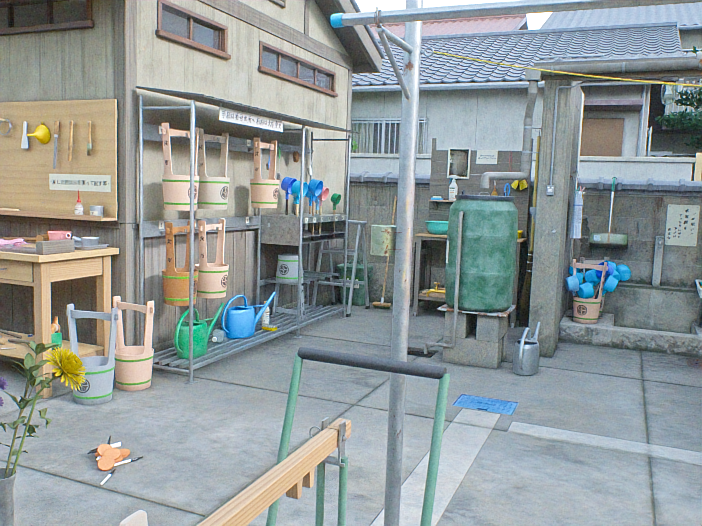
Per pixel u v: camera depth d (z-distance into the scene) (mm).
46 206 4154
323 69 6259
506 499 2596
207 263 4572
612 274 5552
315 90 6164
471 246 4457
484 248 4433
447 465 2901
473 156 6336
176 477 2688
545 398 3907
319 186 5567
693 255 5796
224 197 4374
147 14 3994
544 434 3317
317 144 6290
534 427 3412
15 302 4394
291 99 5748
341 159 6837
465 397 3880
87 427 3195
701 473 2904
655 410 3753
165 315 4372
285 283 5366
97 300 3963
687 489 2739
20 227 4313
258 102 5249
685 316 5761
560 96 4705
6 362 4262
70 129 3967
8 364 4218
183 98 4275
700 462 3027
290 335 5328
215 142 4664
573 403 3830
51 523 2292
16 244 3897
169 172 3983
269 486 1013
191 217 3853
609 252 6069
